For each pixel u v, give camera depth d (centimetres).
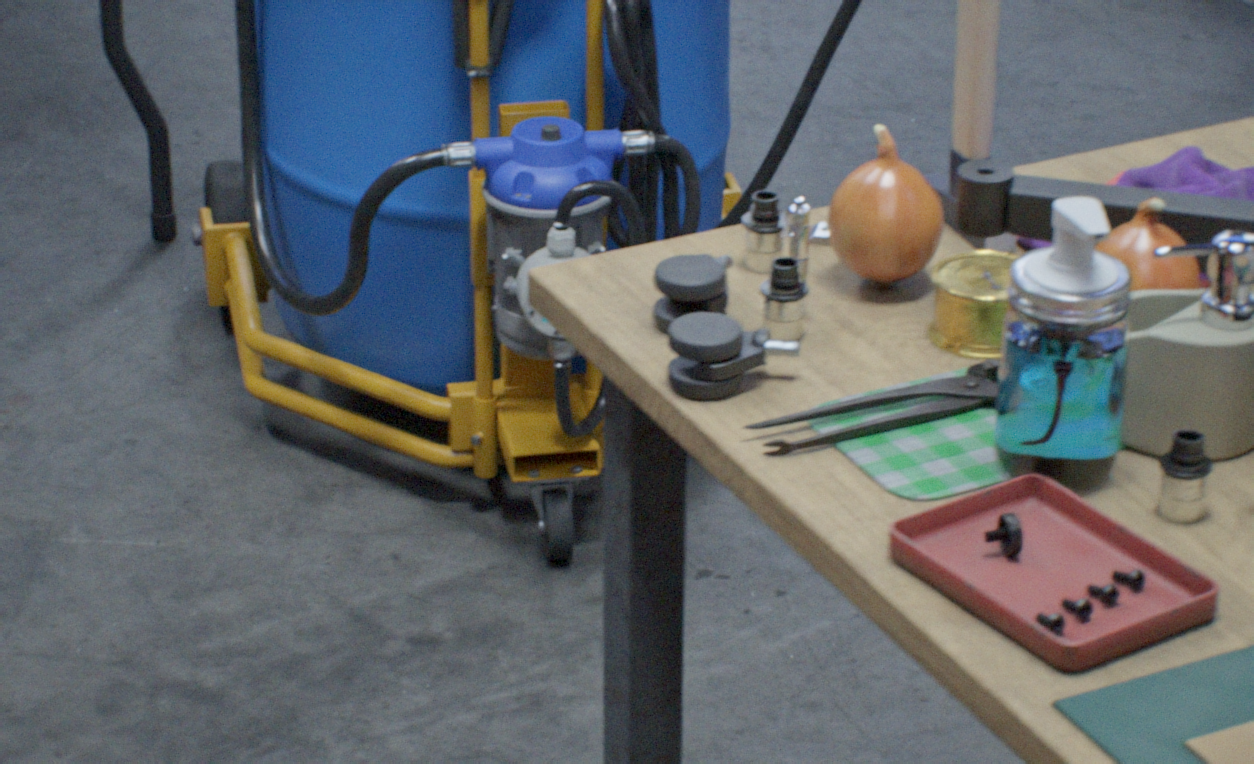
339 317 390.3
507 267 362.2
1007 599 207.4
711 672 358.6
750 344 231.1
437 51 369.0
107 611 368.8
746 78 496.9
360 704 353.1
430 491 391.7
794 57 503.8
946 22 515.8
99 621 367.1
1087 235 209.7
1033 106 488.2
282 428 404.7
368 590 372.8
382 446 389.3
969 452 223.4
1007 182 240.1
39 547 380.5
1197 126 482.2
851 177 242.0
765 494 220.4
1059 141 477.6
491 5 366.2
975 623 205.5
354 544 381.3
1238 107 488.1
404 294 383.8
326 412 392.9
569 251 354.1
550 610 369.3
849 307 242.2
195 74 497.7
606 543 255.3
